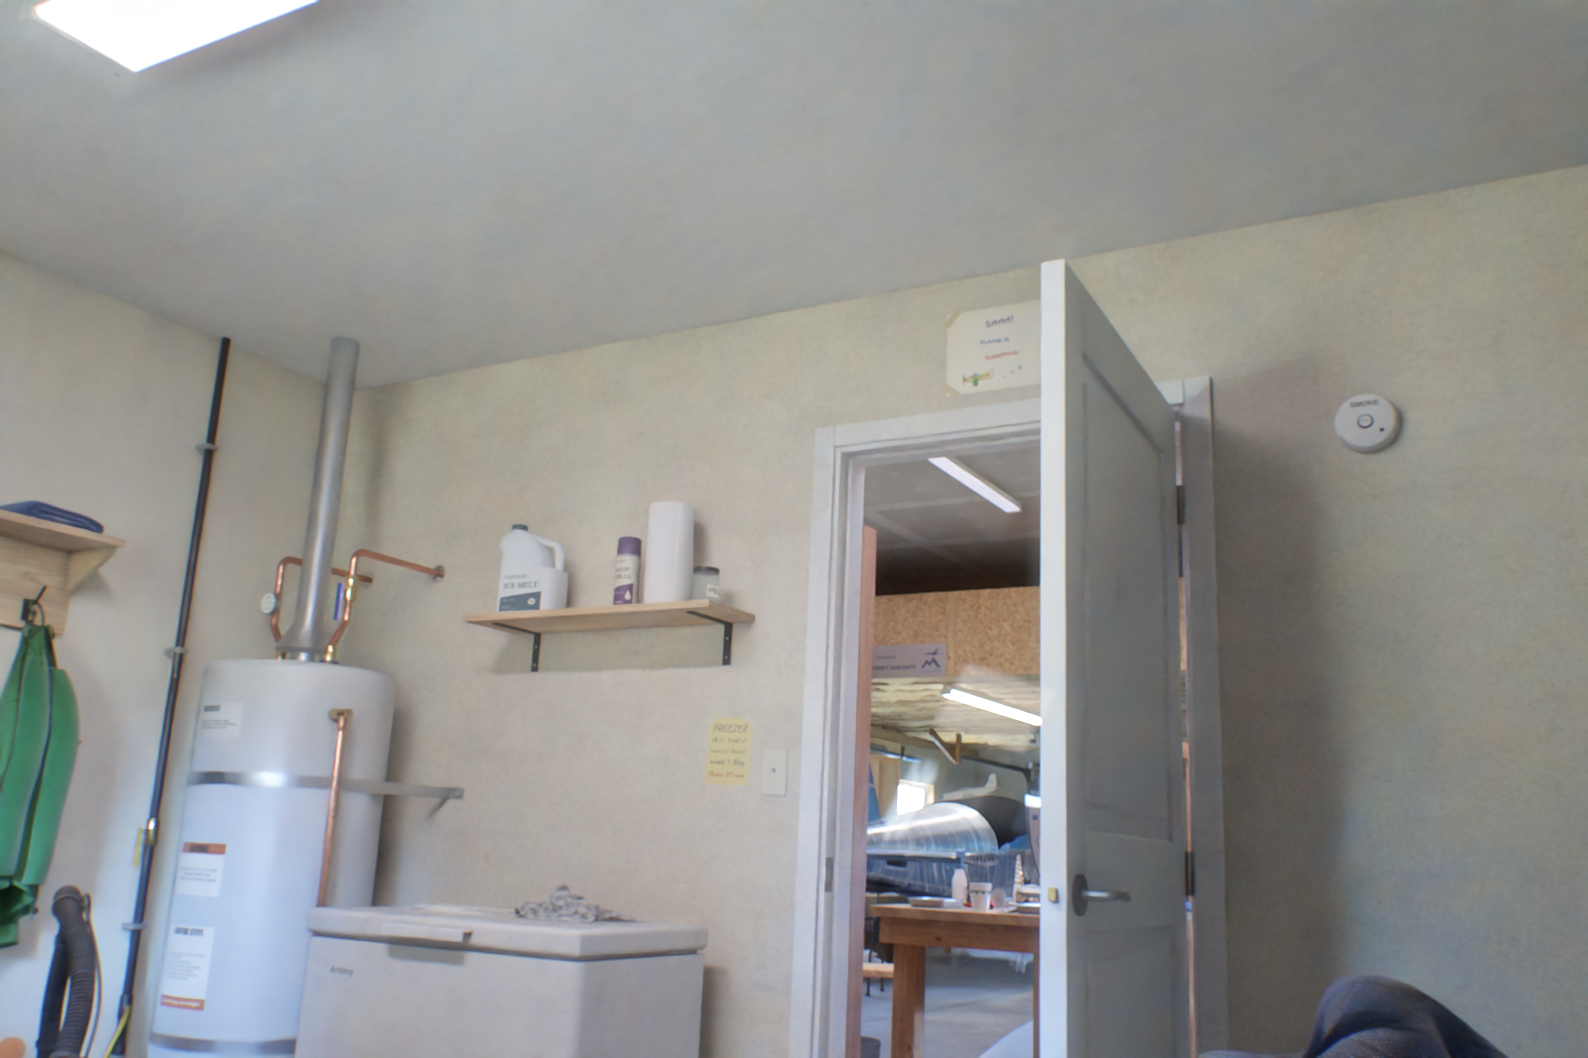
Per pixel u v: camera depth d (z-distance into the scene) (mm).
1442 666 2643
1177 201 2945
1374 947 2592
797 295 3529
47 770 3295
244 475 4086
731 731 3421
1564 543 2586
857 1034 3681
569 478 3886
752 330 3677
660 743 3522
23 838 3253
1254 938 2702
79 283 3665
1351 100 2534
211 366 4014
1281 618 2815
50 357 3581
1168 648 2800
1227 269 3044
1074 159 2790
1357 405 2798
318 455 3893
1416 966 2550
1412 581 2705
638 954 2991
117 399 3740
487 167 2933
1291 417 2898
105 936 3589
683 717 3504
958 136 2722
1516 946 2477
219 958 3355
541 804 3671
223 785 3465
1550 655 2555
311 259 3444
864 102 2615
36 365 3546
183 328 3941
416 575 4106
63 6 2289
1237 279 3027
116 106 2754
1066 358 2256
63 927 1846
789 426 3544
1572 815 2480
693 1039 3113
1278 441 2900
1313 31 2333
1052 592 2164
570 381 3970
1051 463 2215
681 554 3464
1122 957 2321
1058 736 2106
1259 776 2766
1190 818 2815
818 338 3561
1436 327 2791
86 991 1763
